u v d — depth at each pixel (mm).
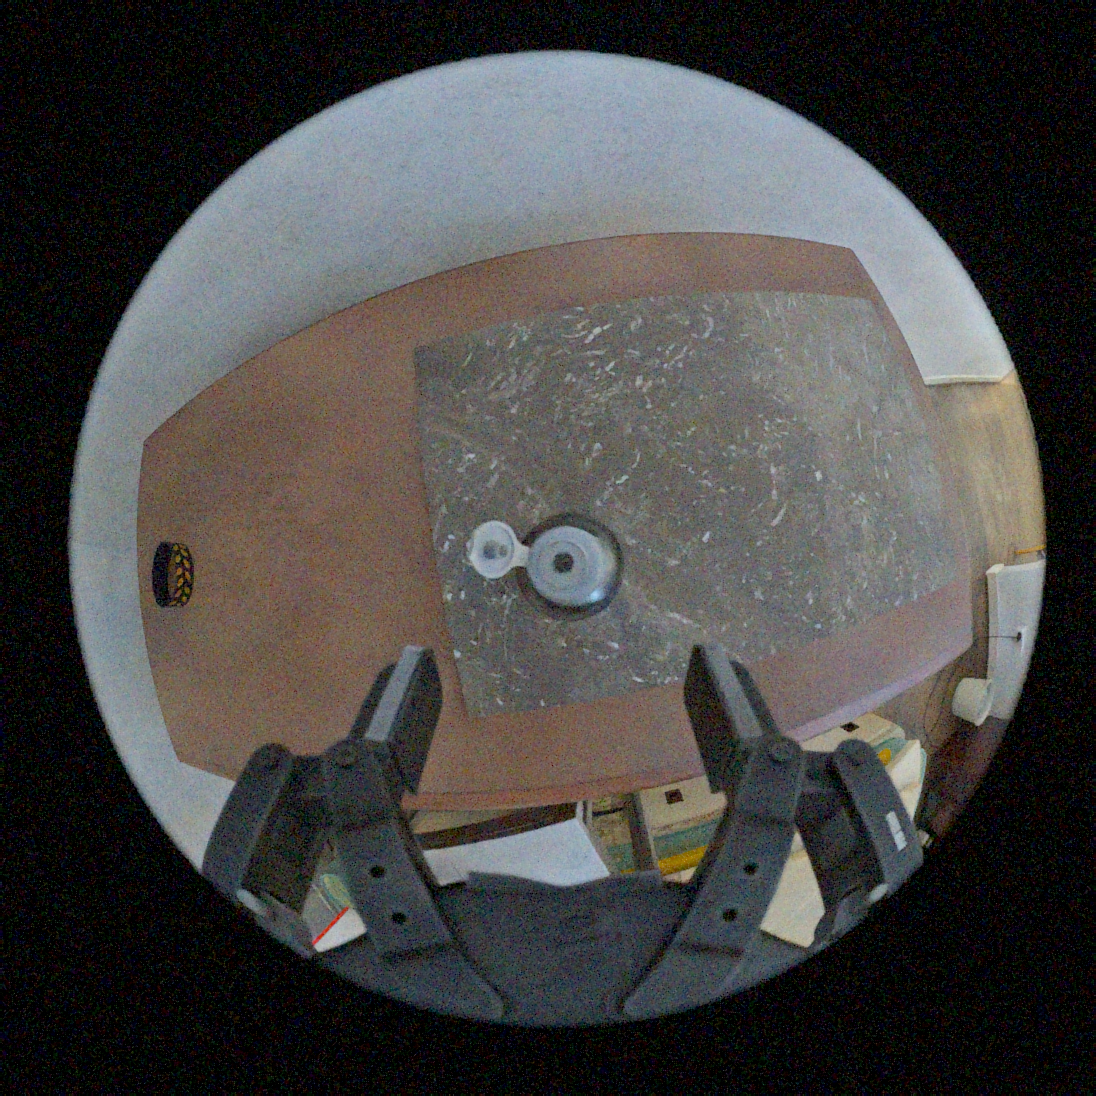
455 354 272
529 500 258
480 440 264
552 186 338
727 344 257
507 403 265
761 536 244
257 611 270
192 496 289
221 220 185
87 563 530
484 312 275
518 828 346
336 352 284
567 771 242
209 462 290
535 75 159
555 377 264
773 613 239
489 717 249
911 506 234
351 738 73
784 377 252
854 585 235
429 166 266
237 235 227
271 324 400
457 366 271
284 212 240
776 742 70
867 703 226
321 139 162
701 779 1076
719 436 252
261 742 261
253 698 264
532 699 247
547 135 257
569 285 272
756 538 244
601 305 267
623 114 230
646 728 240
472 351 271
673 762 236
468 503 261
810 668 234
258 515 277
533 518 257
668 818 916
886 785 51
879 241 398
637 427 257
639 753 239
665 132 257
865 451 242
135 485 534
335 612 264
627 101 208
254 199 192
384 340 281
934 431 237
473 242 405
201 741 267
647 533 250
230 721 265
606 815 1046
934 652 222
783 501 245
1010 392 1164
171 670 277
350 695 258
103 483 424
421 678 98
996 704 908
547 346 267
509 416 264
